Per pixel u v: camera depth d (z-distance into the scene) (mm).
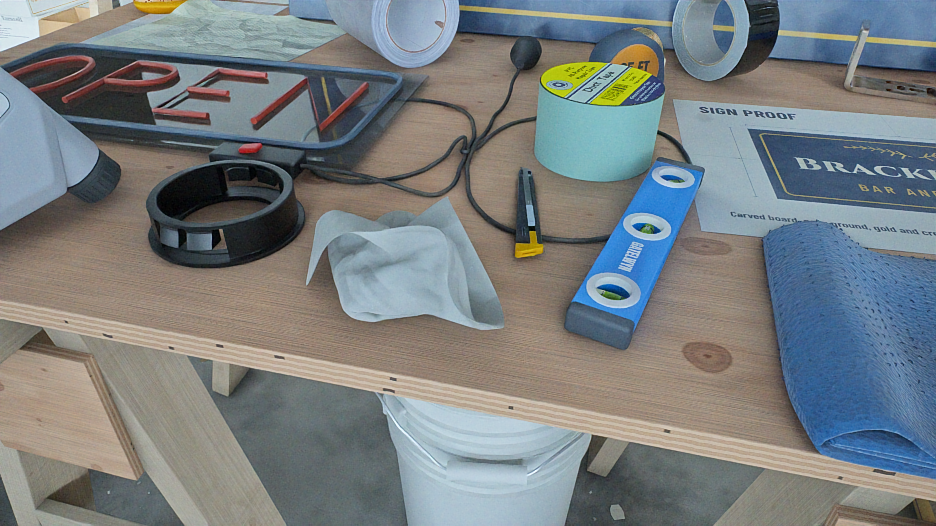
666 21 852
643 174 581
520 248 466
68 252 471
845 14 803
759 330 411
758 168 593
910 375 362
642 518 1152
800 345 372
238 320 412
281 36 898
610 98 541
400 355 388
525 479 770
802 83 777
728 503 1179
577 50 868
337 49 857
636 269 431
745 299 437
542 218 518
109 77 726
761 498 588
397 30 852
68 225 500
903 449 324
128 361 637
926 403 348
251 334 402
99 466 690
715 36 847
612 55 665
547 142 576
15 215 470
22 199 466
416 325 411
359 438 1287
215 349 402
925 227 514
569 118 546
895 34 800
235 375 1364
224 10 1002
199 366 1443
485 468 776
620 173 567
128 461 669
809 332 374
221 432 755
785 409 358
